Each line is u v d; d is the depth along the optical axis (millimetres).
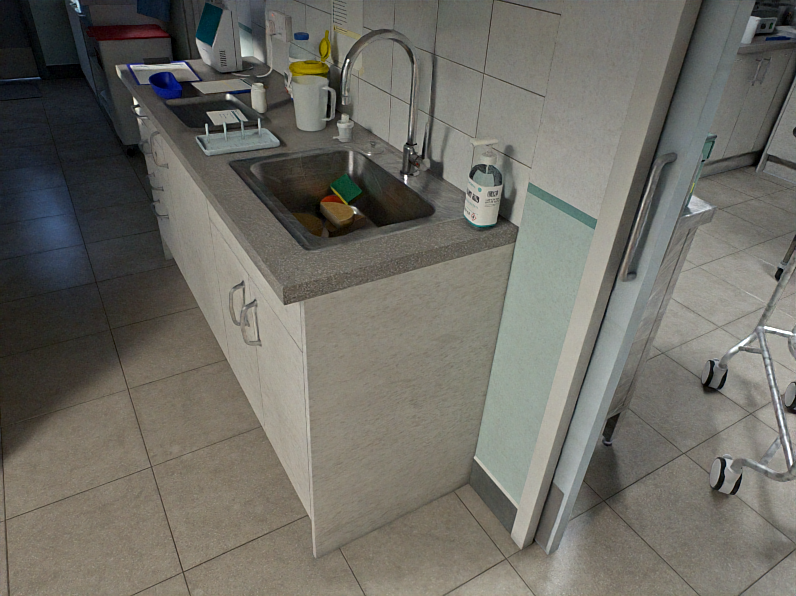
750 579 1603
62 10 5067
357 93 1818
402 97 1599
